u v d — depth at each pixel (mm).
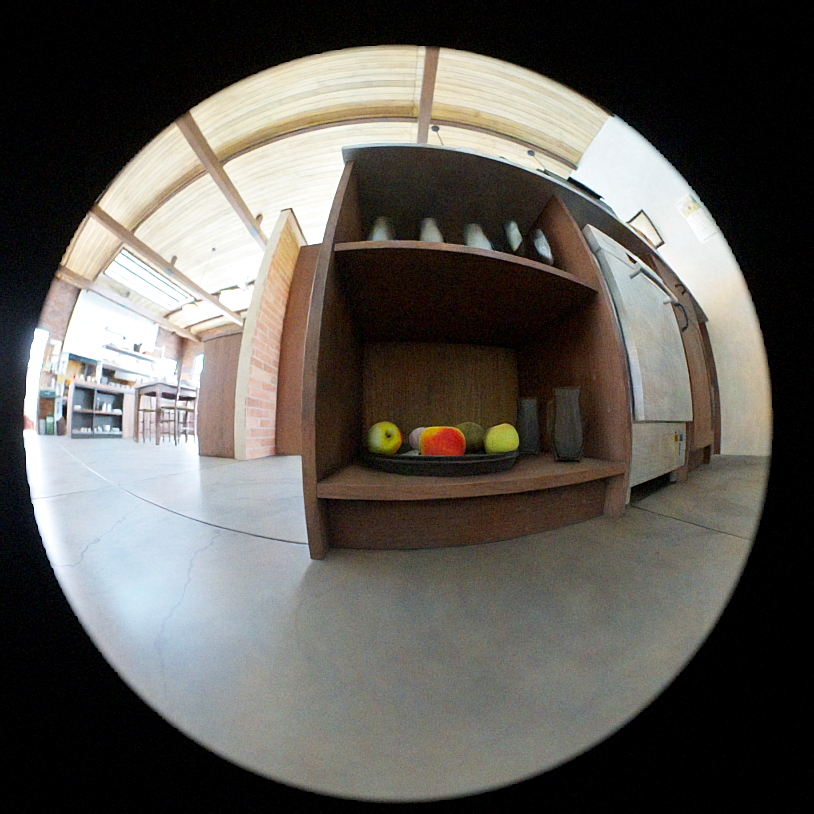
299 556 292
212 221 1654
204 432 1251
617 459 327
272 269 1338
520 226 512
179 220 1261
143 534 196
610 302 312
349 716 61
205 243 2014
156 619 71
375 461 395
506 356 775
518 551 294
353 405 587
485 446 442
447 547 337
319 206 2070
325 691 81
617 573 160
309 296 1685
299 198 1843
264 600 178
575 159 720
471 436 494
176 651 54
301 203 1942
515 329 611
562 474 298
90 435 1168
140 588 91
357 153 288
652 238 539
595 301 346
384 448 459
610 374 344
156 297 2724
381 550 333
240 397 1252
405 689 91
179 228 1404
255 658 95
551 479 298
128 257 1155
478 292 442
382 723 57
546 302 432
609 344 333
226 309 3860
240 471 888
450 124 807
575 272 383
